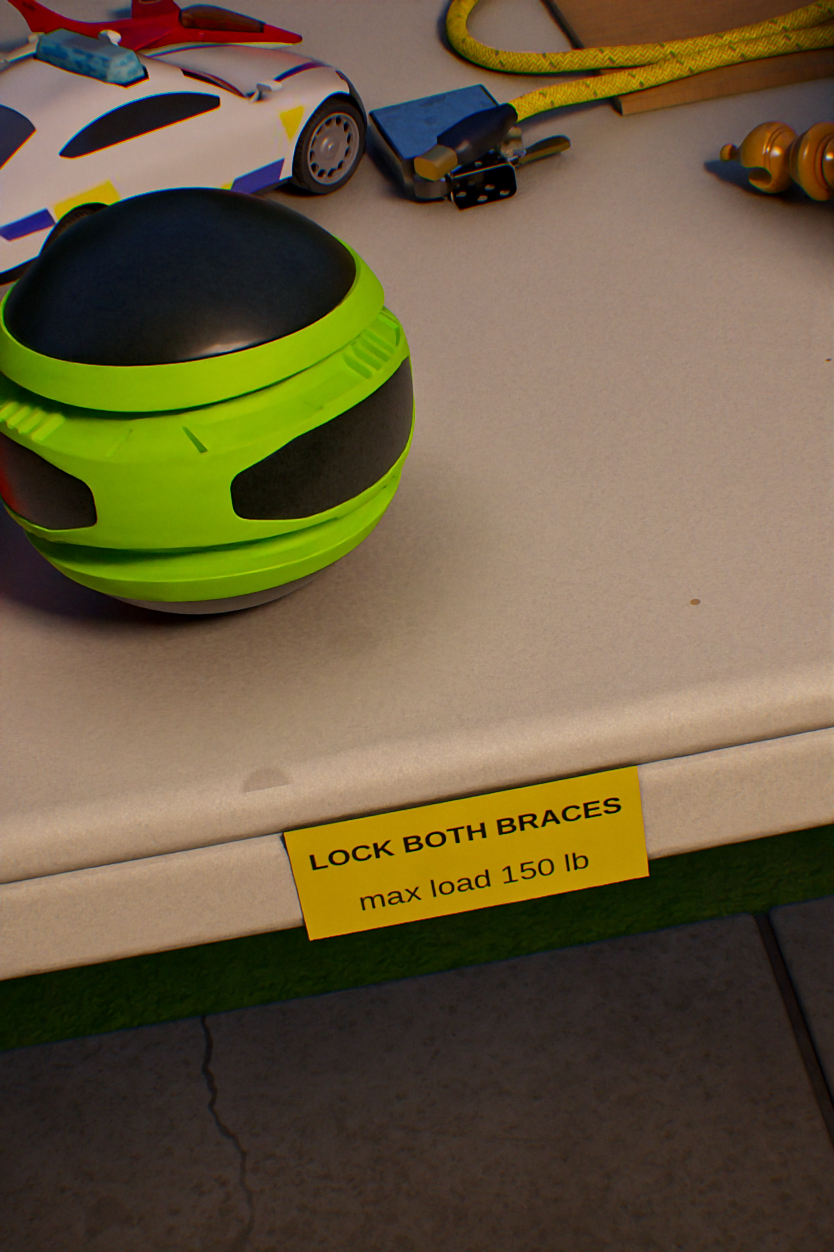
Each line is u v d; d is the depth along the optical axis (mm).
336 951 1548
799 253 572
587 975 1397
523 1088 1332
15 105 575
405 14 737
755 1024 1345
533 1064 1346
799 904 1418
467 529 495
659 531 485
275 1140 1327
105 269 433
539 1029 1368
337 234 616
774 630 452
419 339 564
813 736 448
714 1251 1218
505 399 536
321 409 434
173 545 436
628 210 603
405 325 571
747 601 461
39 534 450
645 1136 1289
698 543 479
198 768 444
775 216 590
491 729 441
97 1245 1282
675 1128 1291
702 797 452
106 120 574
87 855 442
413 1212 1270
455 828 448
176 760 447
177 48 645
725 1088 1309
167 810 439
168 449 428
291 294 434
